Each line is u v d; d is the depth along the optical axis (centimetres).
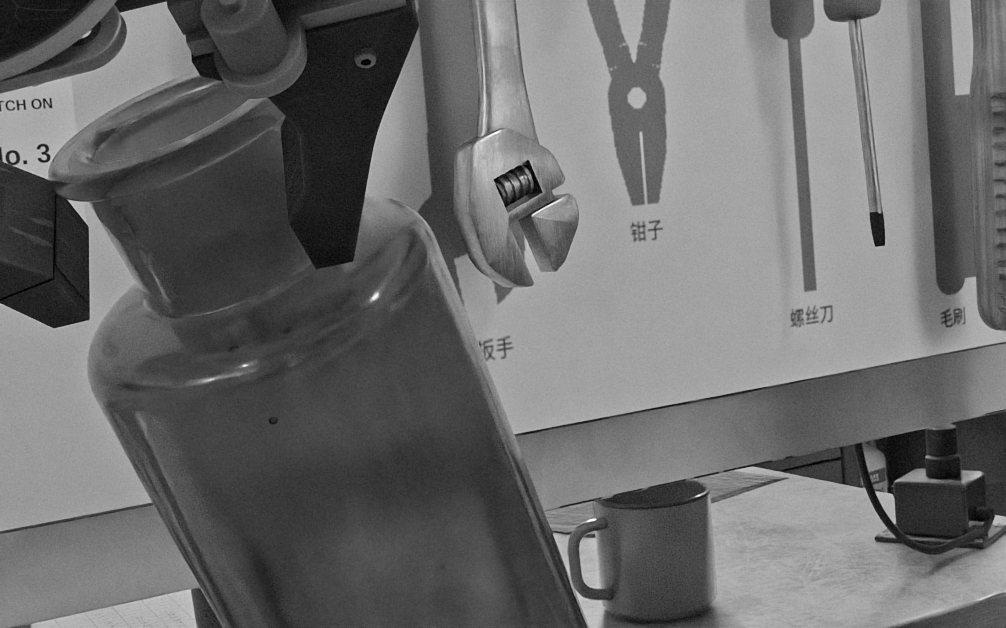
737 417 107.7
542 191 70.6
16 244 35.1
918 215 88.5
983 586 118.6
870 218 80.0
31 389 64.8
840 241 85.8
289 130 35.4
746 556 132.2
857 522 140.1
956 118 89.6
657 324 80.0
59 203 36.7
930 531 131.1
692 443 106.0
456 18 73.8
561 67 76.7
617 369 78.9
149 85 66.8
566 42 76.8
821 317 85.3
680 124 80.3
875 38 86.5
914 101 88.0
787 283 84.1
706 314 81.5
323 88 31.1
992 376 119.5
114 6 28.2
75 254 37.0
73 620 128.4
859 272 86.5
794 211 84.1
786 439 109.9
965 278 90.4
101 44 27.9
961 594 117.2
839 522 140.7
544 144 76.4
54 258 35.8
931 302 89.2
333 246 35.8
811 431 111.0
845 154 85.7
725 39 81.5
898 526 132.6
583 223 77.6
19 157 59.9
